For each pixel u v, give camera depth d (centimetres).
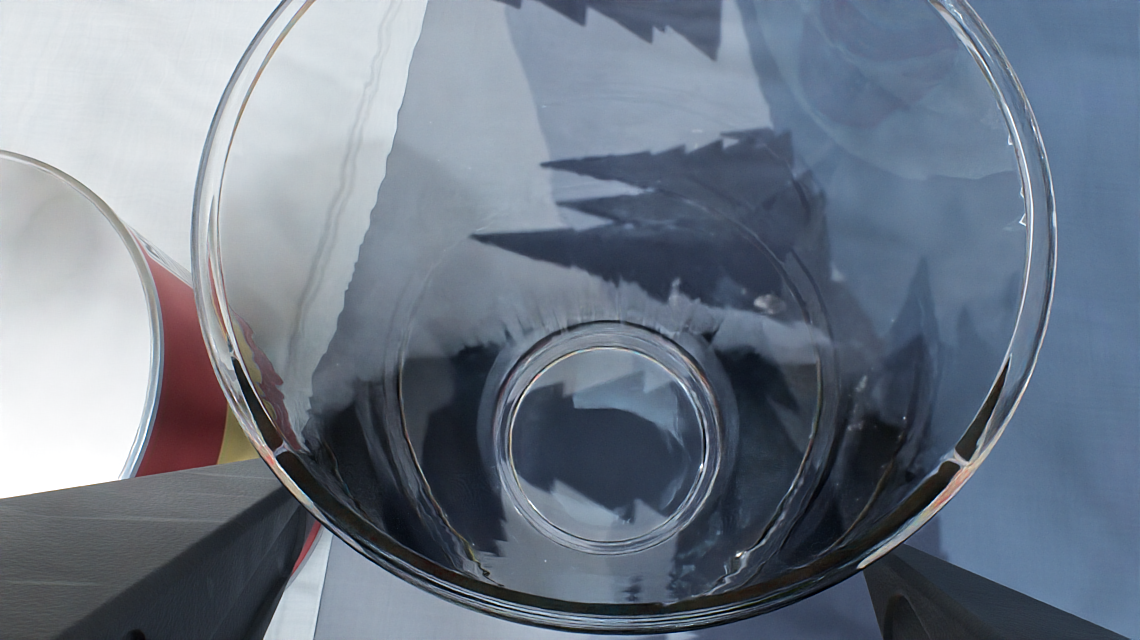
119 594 5.1
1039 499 22.1
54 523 6.2
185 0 28.8
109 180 26.5
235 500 7.4
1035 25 26.9
